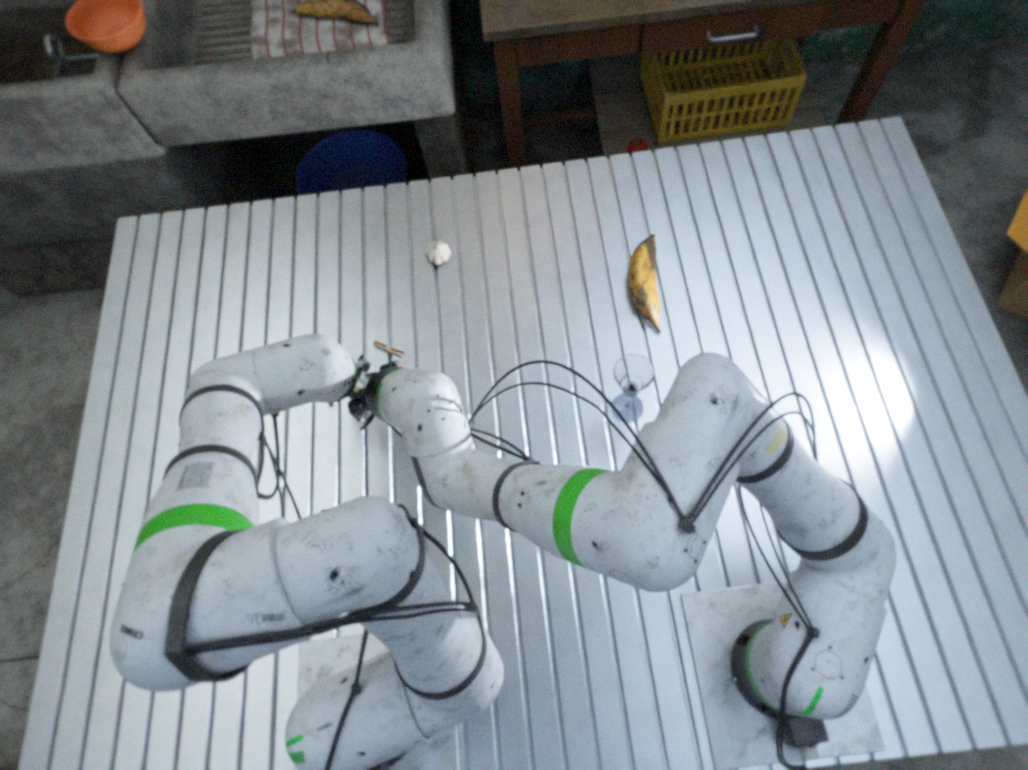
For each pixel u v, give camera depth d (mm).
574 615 1209
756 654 1030
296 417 1399
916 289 1434
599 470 831
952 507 1257
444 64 1636
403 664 831
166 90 1623
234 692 1191
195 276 1558
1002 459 1278
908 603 1185
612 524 741
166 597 624
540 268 1512
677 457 746
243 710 1189
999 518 1235
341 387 1057
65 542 1320
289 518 1312
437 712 934
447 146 1932
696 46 1778
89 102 1636
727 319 1432
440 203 1603
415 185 1630
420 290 1507
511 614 1216
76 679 1216
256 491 871
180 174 1887
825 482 908
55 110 1650
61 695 1215
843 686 910
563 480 833
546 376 1416
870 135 1608
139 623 617
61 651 1237
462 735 1147
